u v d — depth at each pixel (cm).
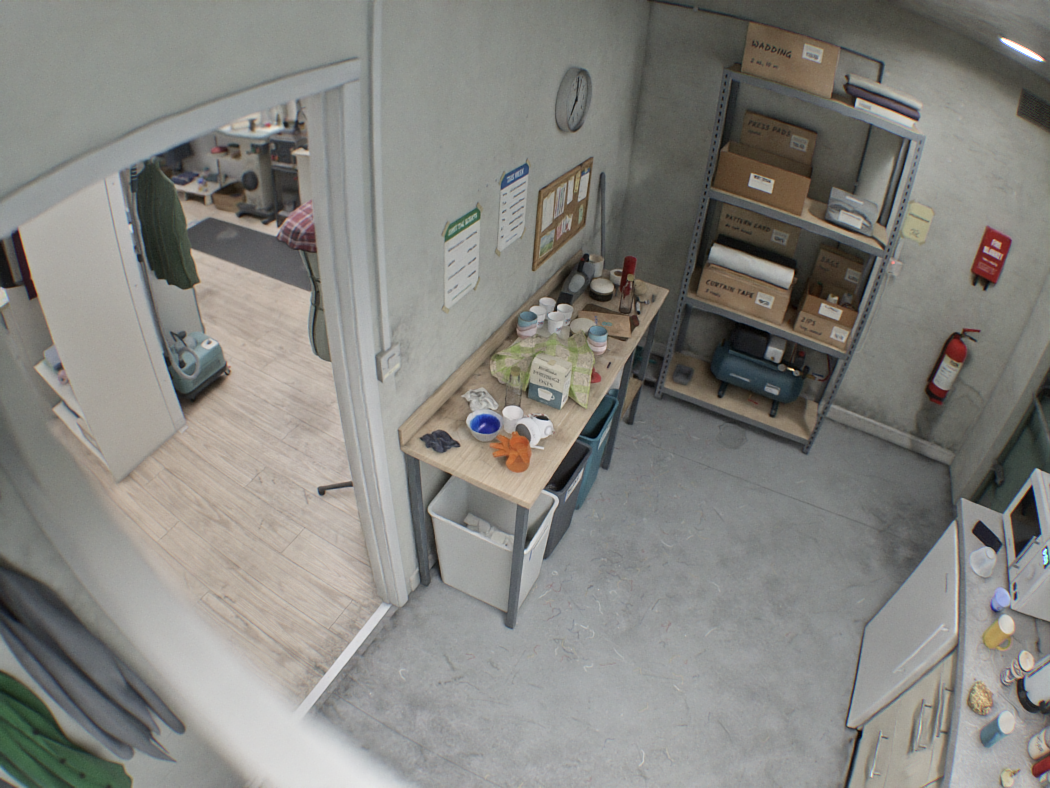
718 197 276.6
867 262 290.5
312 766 20.2
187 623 24.6
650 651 230.8
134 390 266.5
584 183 270.1
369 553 222.1
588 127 253.6
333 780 19.9
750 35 227.0
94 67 61.3
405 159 146.5
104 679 80.8
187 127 82.6
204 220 523.6
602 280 274.5
